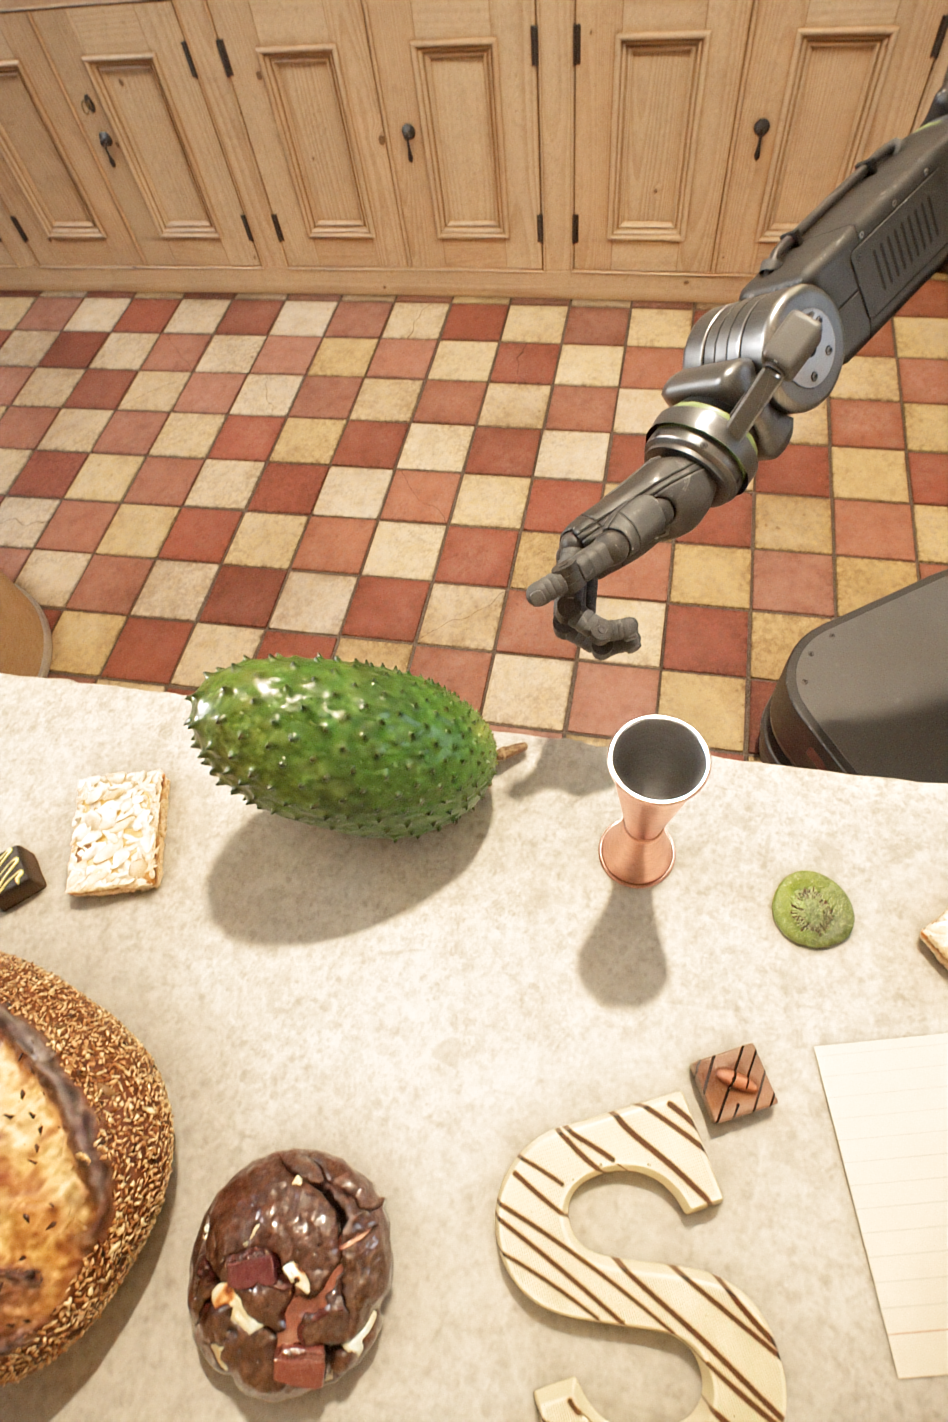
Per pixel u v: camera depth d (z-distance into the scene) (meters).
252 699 0.377
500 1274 0.367
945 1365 0.334
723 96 1.543
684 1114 0.379
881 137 1.553
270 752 0.380
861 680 1.094
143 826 0.485
